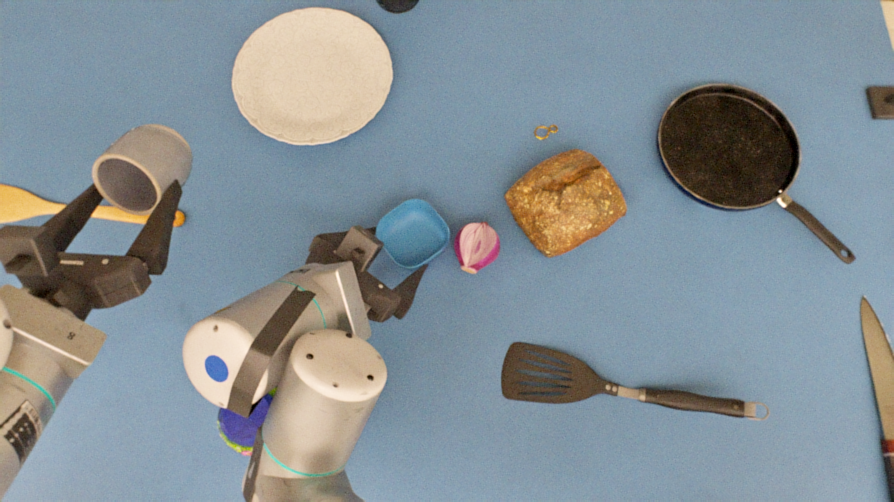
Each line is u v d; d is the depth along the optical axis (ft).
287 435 2.103
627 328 3.226
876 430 3.068
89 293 2.123
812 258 3.351
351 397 2.020
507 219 3.417
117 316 3.239
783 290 3.293
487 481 2.987
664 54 3.761
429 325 3.228
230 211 3.428
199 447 3.033
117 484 2.978
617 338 3.209
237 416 2.689
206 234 3.385
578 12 3.858
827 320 3.243
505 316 3.244
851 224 3.414
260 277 3.308
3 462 1.701
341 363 2.095
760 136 3.553
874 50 3.774
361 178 3.494
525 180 3.279
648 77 3.710
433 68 3.725
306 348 2.095
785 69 3.730
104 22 3.824
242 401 2.061
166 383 3.130
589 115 3.626
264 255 3.347
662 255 3.354
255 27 3.815
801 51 3.771
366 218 3.417
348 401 2.023
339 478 2.233
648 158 3.539
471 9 3.863
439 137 3.578
